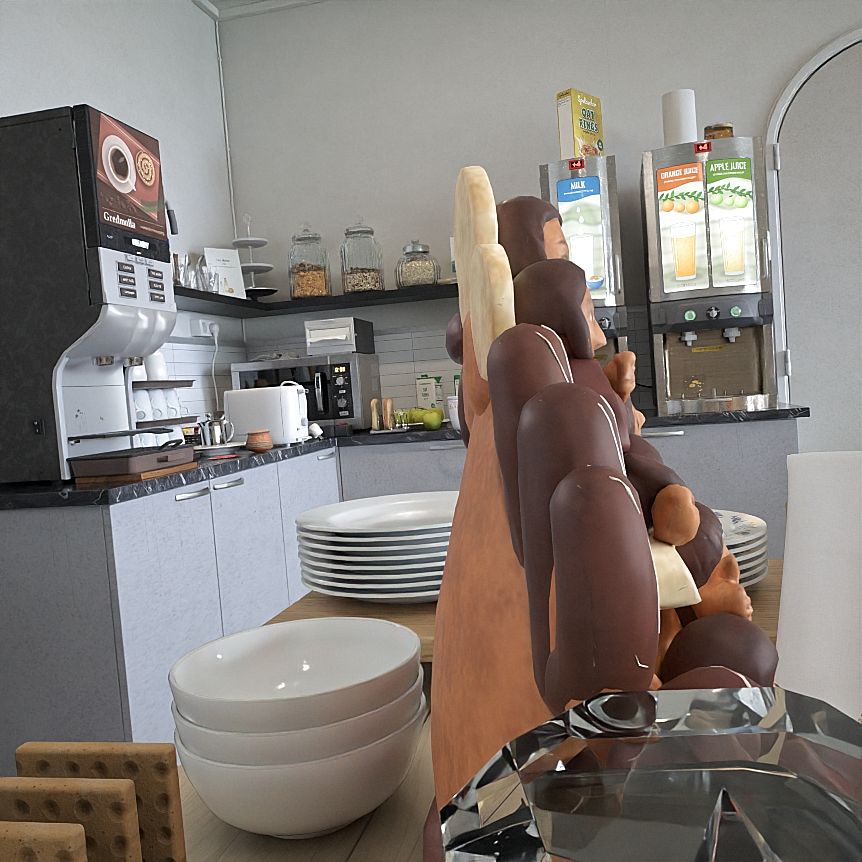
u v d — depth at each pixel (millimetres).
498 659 266
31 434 1770
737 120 3063
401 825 468
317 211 3449
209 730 428
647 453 256
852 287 3005
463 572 303
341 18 3368
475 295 295
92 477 1771
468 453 342
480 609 282
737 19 3038
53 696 1666
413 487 2819
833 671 466
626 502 199
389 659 533
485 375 288
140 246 1844
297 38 3415
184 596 1853
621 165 3166
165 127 3033
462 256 330
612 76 3150
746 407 2612
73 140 1694
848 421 3040
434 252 3351
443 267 3347
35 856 236
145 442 2139
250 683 537
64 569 1639
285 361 3079
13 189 1738
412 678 468
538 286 272
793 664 476
